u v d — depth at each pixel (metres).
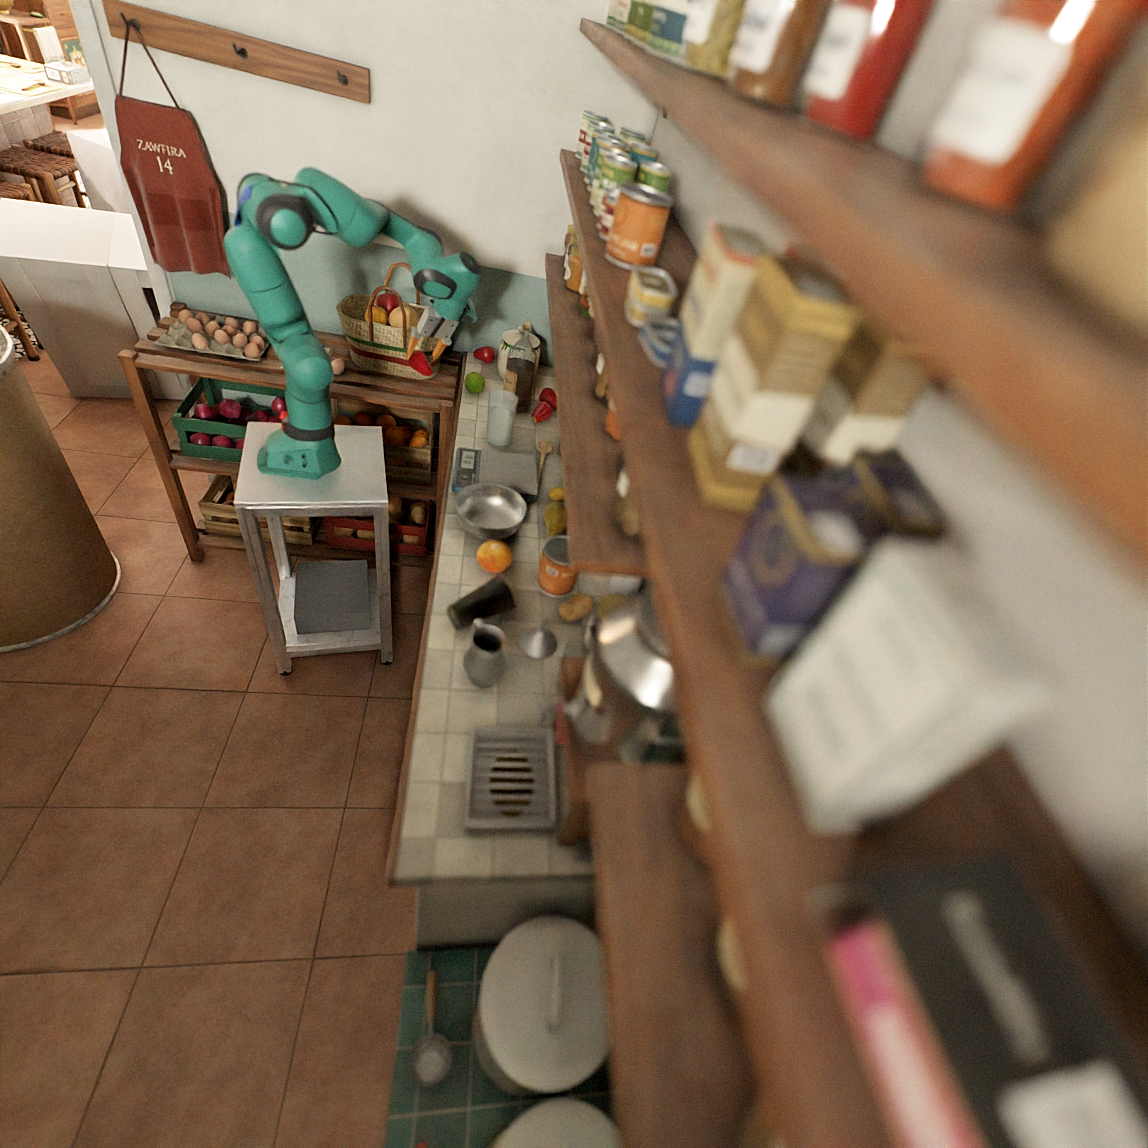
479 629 1.189
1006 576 0.497
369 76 1.661
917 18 0.546
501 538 1.526
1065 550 0.450
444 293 1.575
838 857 0.372
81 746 1.783
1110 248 0.225
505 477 1.695
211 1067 1.368
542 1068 0.944
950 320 0.222
